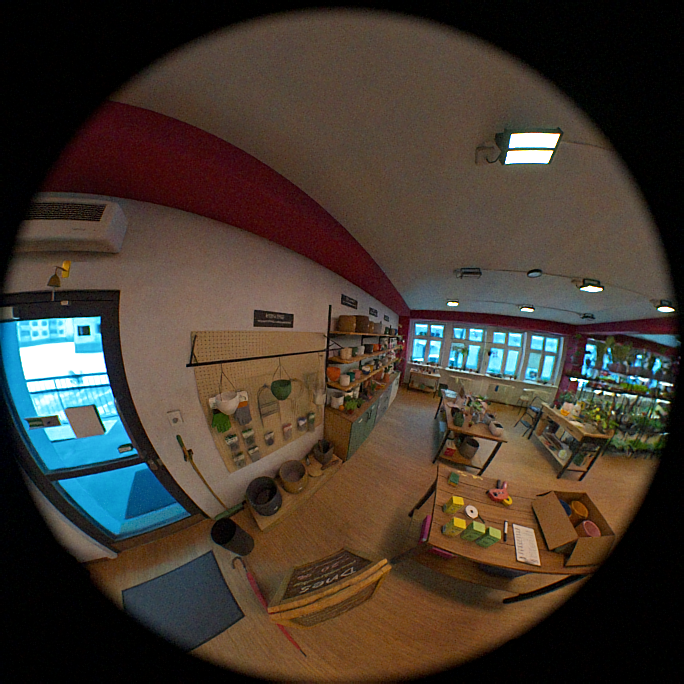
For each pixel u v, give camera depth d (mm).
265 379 953
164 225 257
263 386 915
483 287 1353
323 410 1627
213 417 600
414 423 2344
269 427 996
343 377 1557
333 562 279
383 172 384
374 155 296
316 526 663
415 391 3964
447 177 298
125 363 235
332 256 1089
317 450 1338
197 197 271
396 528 610
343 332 1355
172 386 448
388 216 719
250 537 405
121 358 224
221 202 362
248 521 564
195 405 554
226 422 644
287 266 979
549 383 1402
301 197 543
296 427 1254
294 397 1206
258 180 335
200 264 493
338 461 1392
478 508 269
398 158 287
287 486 864
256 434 893
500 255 654
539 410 1006
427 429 2103
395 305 2872
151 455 281
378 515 770
